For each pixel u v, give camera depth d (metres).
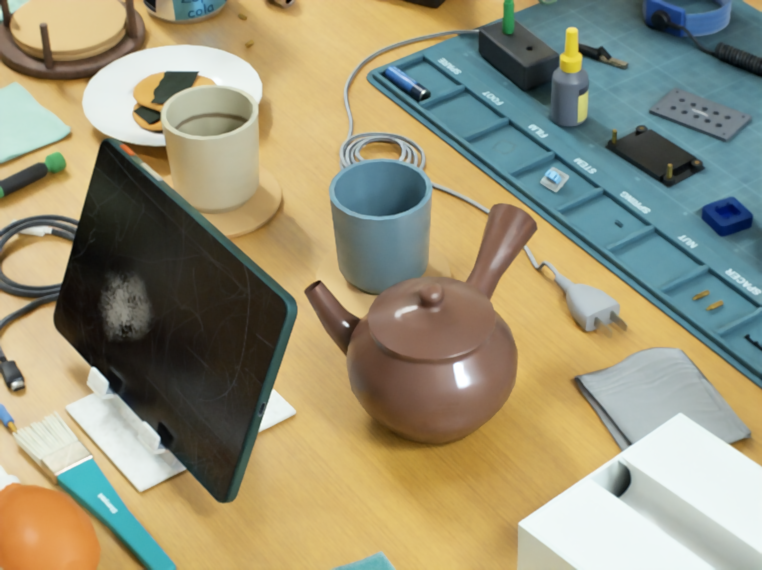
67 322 1.203
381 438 1.158
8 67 1.489
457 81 1.444
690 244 1.282
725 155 1.367
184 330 1.110
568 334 1.227
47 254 1.306
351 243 1.226
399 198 1.266
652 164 1.353
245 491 1.127
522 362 1.207
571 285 1.244
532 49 1.437
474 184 1.353
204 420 1.098
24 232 1.322
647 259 1.279
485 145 1.385
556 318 1.239
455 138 1.386
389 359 1.113
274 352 1.049
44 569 1.031
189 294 1.104
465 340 1.108
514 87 1.442
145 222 1.135
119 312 1.158
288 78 1.465
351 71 1.470
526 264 1.283
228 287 1.077
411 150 1.383
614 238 1.297
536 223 1.202
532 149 1.380
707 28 1.485
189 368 1.107
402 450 1.150
